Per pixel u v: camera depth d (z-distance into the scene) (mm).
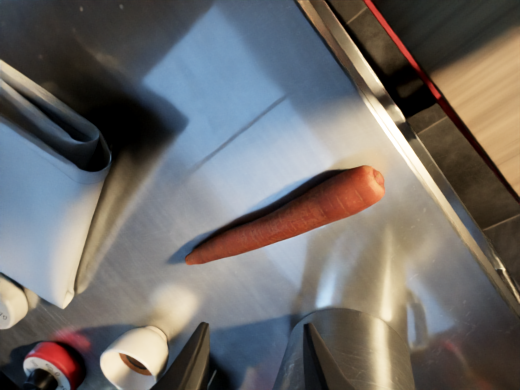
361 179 220
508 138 298
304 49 221
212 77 245
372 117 227
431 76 295
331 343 260
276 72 232
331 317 286
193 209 297
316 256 282
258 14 221
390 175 239
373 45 916
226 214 289
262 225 261
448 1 271
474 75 286
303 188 261
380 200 248
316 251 280
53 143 230
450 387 298
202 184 284
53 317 420
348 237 267
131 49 254
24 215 282
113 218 327
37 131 232
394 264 265
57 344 436
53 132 224
